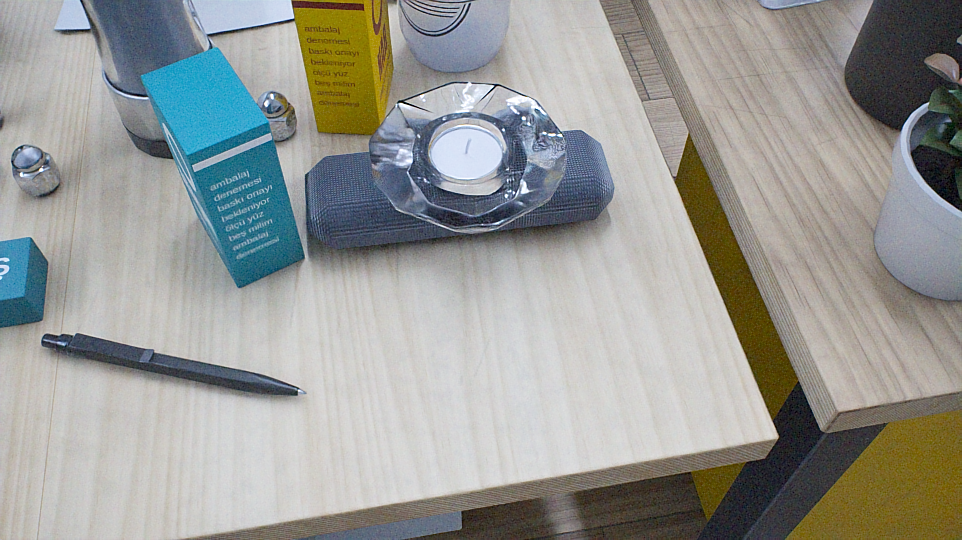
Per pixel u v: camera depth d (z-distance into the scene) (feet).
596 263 1.564
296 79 1.845
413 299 1.518
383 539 3.430
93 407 1.395
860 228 1.529
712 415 1.389
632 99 1.811
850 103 1.713
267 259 1.513
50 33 1.934
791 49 1.806
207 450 1.353
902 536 3.135
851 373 1.359
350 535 3.329
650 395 1.410
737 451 1.377
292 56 1.888
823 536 2.931
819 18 1.865
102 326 1.485
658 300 1.518
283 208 1.442
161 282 1.539
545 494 1.381
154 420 1.382
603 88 1.831
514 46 1.908
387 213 1.505
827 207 1.557
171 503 1.303
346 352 1.456
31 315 1.470
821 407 1.372
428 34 1.746
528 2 1.998
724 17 1.866
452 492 1.316
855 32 1.839
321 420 1.383
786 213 1.548
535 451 1.353
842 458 1.699
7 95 1.817
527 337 1.474
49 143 1.736
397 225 1.510
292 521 1.292
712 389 1.416
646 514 3.717
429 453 1.351
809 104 1.711
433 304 1.512
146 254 1.575
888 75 1.607
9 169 1.695
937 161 1.385
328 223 1.499
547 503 3.745
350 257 1.571
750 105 1.708
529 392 1.413
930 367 1.366
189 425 1.377
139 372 1.433
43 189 1.634
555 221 1.556
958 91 1.273
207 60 1.367
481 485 1.321
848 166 1.615
